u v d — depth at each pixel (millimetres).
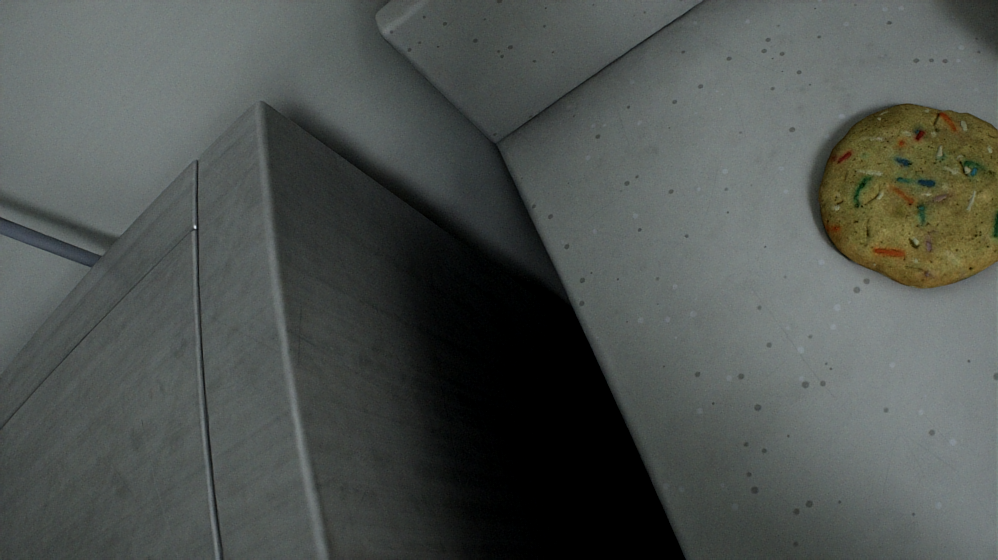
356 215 219
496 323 278
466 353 233
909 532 143
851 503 155
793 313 184
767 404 178
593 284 226
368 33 237
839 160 184
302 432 135
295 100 250
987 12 178
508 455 214
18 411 234
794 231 193
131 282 208
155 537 149
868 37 202
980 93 172
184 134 244
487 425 214
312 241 184
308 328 159
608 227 232
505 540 179
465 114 259
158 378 174
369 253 212
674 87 239
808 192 195
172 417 163
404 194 313
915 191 166
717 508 174
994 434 139
